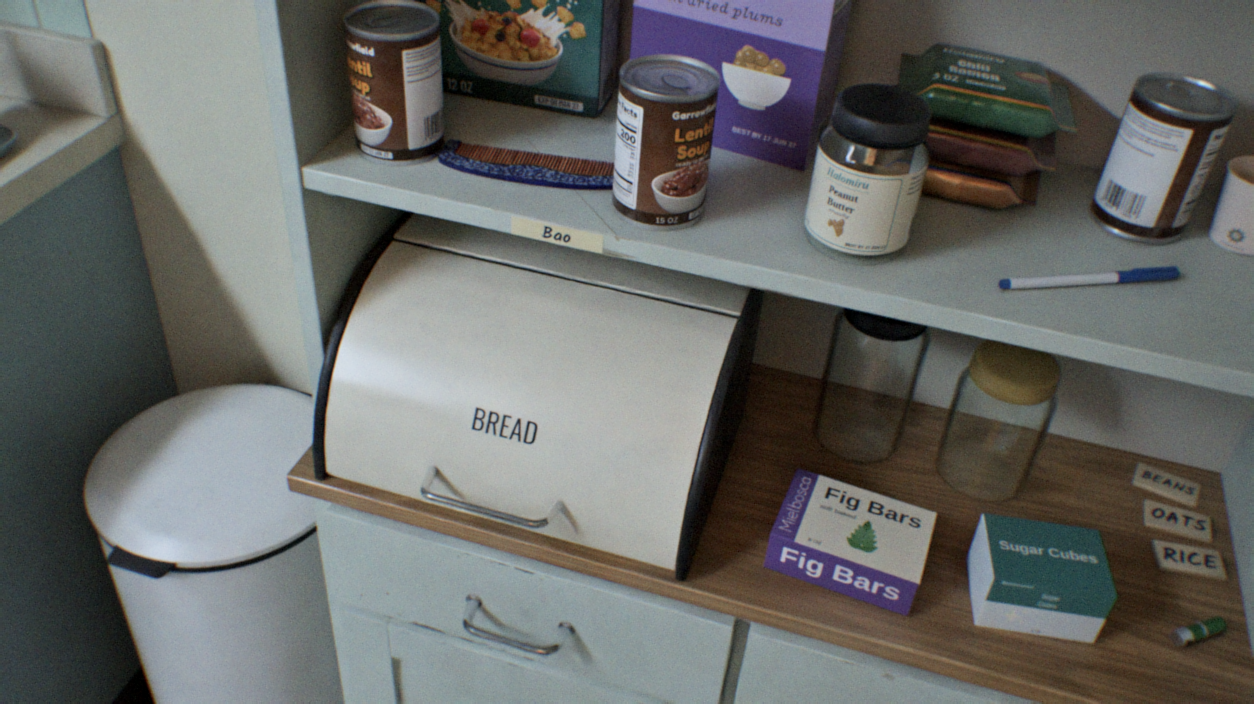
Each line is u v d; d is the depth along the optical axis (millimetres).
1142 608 974
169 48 1240
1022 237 877
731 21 896
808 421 1146
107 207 1352
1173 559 1015
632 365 958
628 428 943
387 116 879
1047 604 919
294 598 1321
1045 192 939
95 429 1427
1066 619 926
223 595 1266
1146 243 879
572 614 1048
